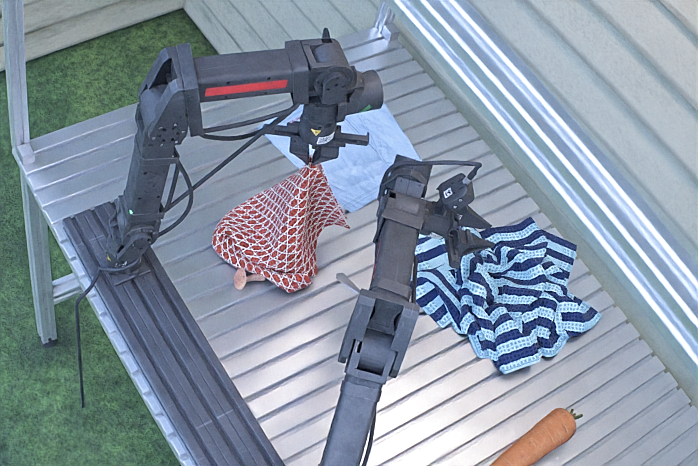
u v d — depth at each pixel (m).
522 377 1.759
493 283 1.801
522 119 0.566
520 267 1.870
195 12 3.126
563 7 1.828
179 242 1.771
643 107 1.755
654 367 1.833
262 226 1.793
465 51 0.587
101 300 1.652
